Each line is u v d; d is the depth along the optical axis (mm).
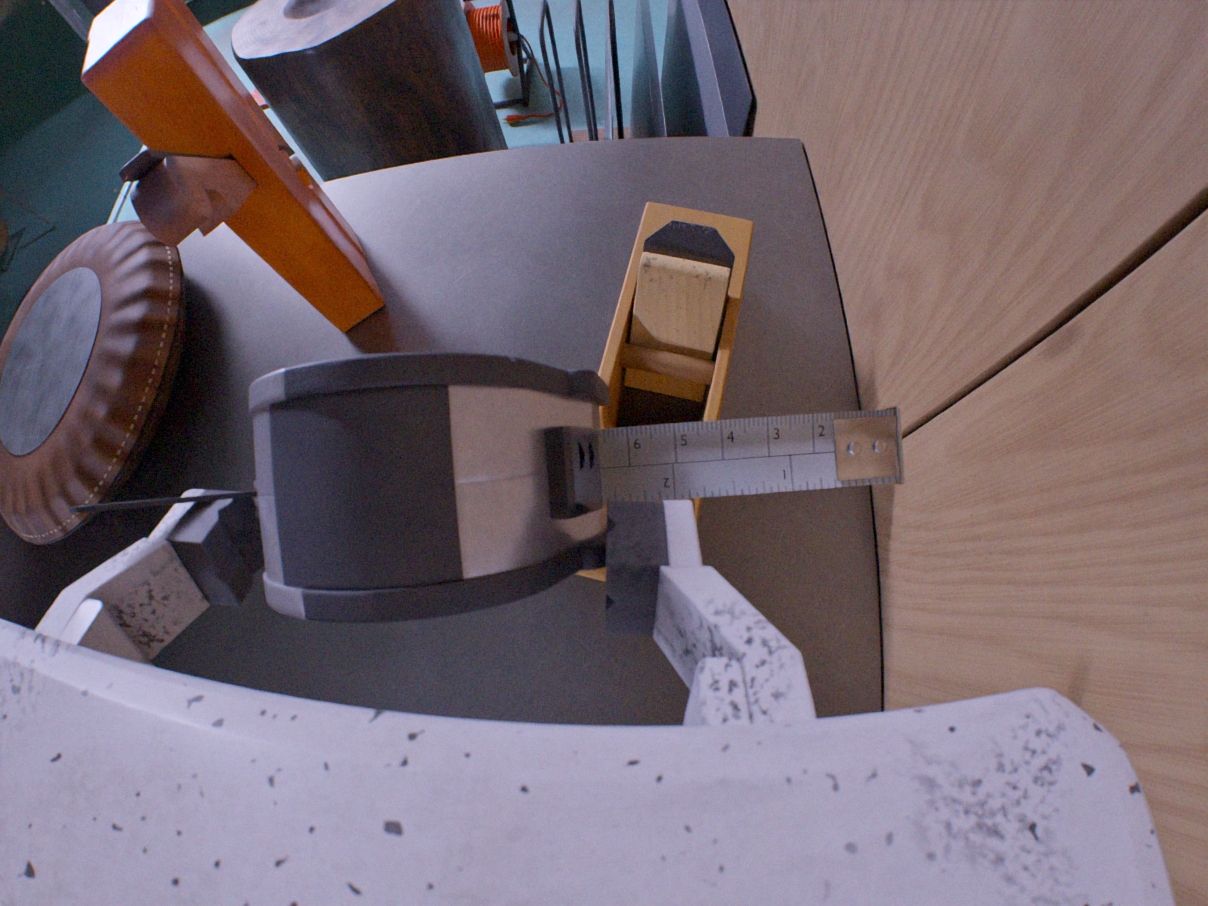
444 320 341
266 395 71
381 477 69
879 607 284
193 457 336
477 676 288
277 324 355
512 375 80
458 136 861
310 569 70
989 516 178
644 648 285
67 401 292
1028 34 109
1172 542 90
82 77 115
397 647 295
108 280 315
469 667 290
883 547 280
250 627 304
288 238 252
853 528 290
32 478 281
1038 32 105
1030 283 143
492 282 345
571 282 340
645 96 886
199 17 2062
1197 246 73
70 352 303
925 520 232
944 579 212
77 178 1203
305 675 295
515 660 289
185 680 52
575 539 97
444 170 374
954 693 196
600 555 98
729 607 73
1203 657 75
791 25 330
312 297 300
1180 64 60
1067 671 127
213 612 308
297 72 606
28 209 1028
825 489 297
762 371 316
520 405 82
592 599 294
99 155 1275
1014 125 132
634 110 1144
